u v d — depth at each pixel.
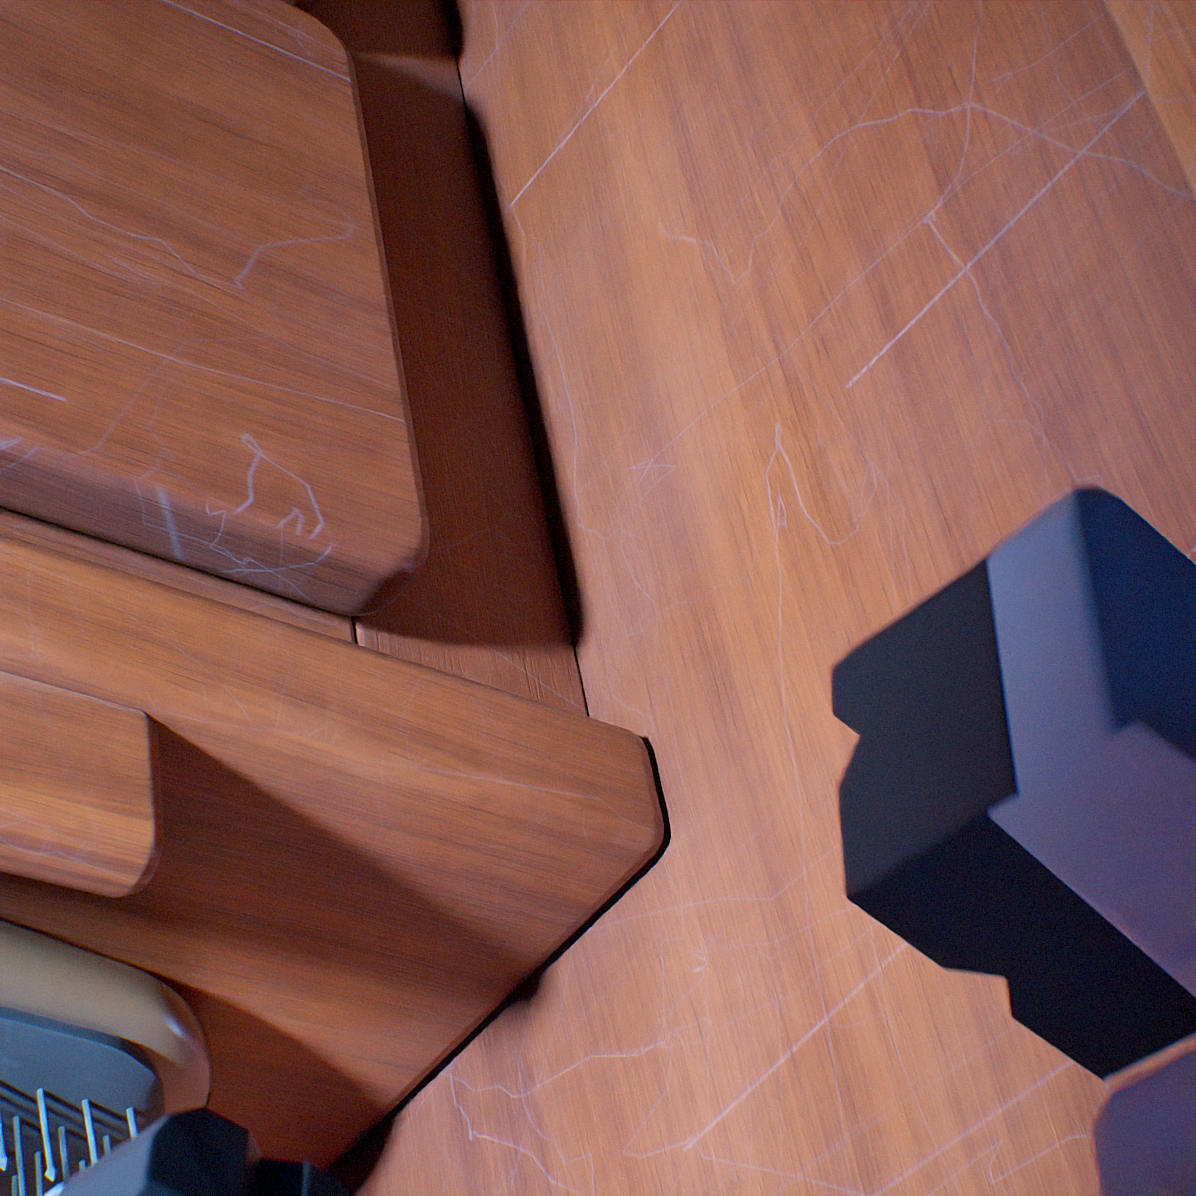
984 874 0.111
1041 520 0.116
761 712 0.414
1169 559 0.120
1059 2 0.401
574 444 0.486
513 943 0.435
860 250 0.427
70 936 0.414
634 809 0.421
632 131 0.500
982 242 0.401
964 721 0.112
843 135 0.440
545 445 0.495
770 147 0.458
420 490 0.434
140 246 0.430
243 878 0.410
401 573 0.421
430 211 0.527
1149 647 0.112
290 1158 0.476
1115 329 0.370
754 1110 0.388
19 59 0.443
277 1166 0.155
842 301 0.427
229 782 0.391
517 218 0.530
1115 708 0.106
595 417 0.482
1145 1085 0.091
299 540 0.410
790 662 0.412
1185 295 0.360
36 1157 0.418
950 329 0.401
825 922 0.387
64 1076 0.407
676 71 0.493
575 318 0.499
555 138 0.526
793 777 0.403
